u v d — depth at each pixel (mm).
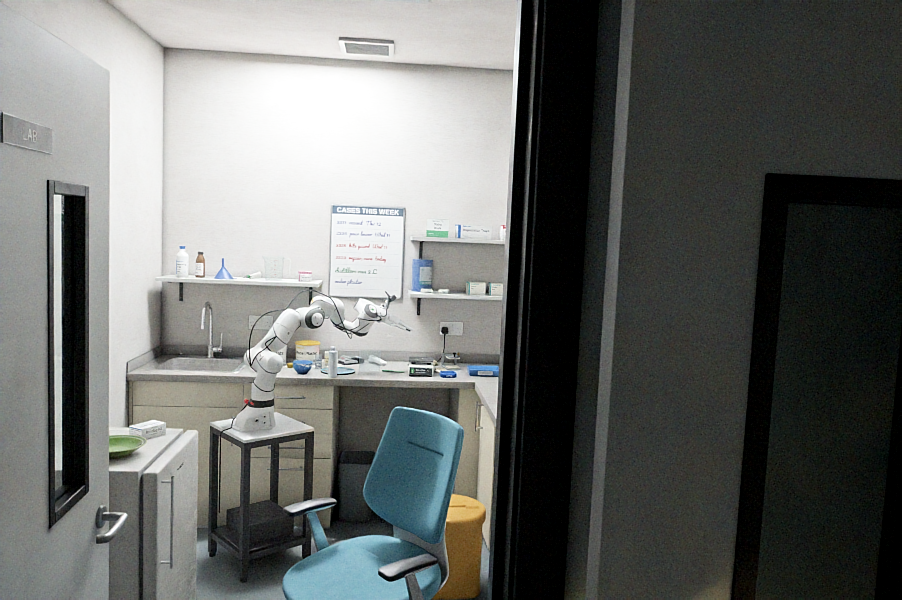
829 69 670
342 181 4470
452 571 3373
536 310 814
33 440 1337
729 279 682
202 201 4404
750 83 667
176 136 4356
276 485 3941
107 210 1683
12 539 1267
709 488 699
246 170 4411
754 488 698
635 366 684
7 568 1252
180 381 3896
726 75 665
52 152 1370
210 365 4374
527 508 834
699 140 669
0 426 1212
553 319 817
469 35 3760
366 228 4497
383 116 4457
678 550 703
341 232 4486
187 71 4329
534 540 838
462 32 3710
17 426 1273
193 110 4352
